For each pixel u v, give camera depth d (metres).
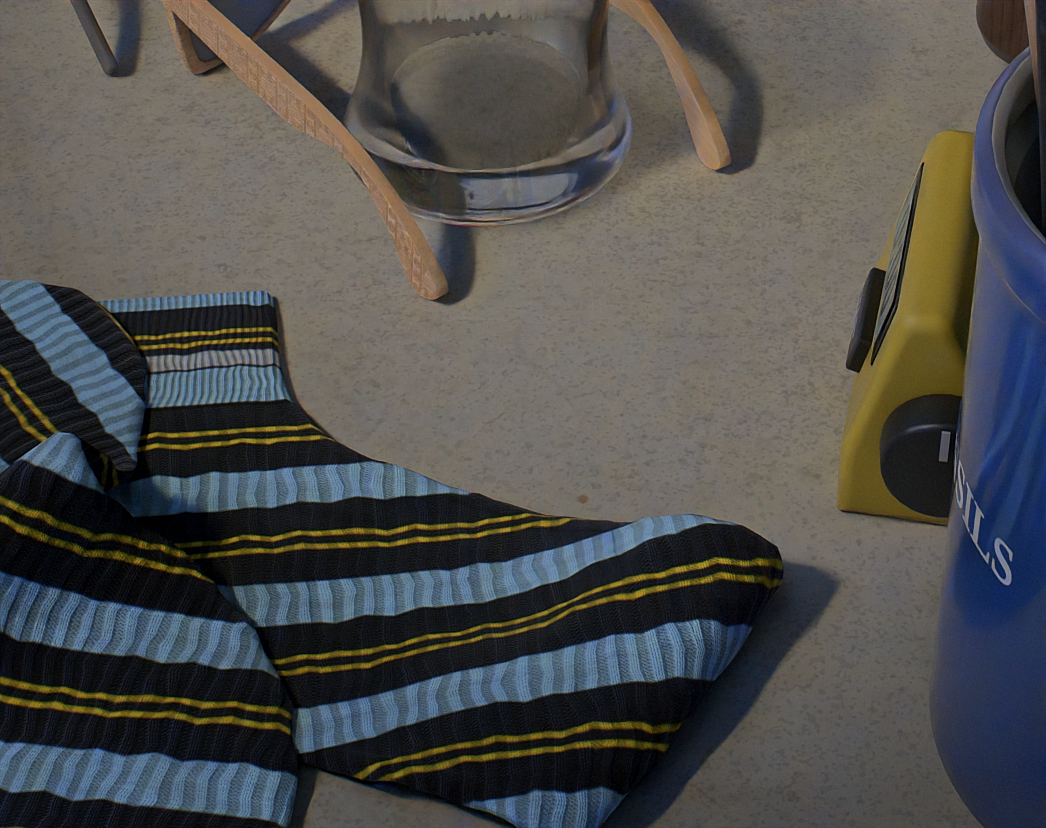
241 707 0.575
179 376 0.671
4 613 0.582
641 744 0.566
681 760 0.580
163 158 0.756
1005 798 0.553
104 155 0.755
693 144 0.775
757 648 0.610
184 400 0.664
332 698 0.583
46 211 0.732
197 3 0.747
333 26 0.817
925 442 0.614
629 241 0.735
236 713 0.574
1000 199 0.494
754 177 0.763
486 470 0.655
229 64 0.744
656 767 0.578
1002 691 0.541
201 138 0.765
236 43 0.736
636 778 0.563
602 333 0.702
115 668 0.582
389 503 0.636
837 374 0.693
